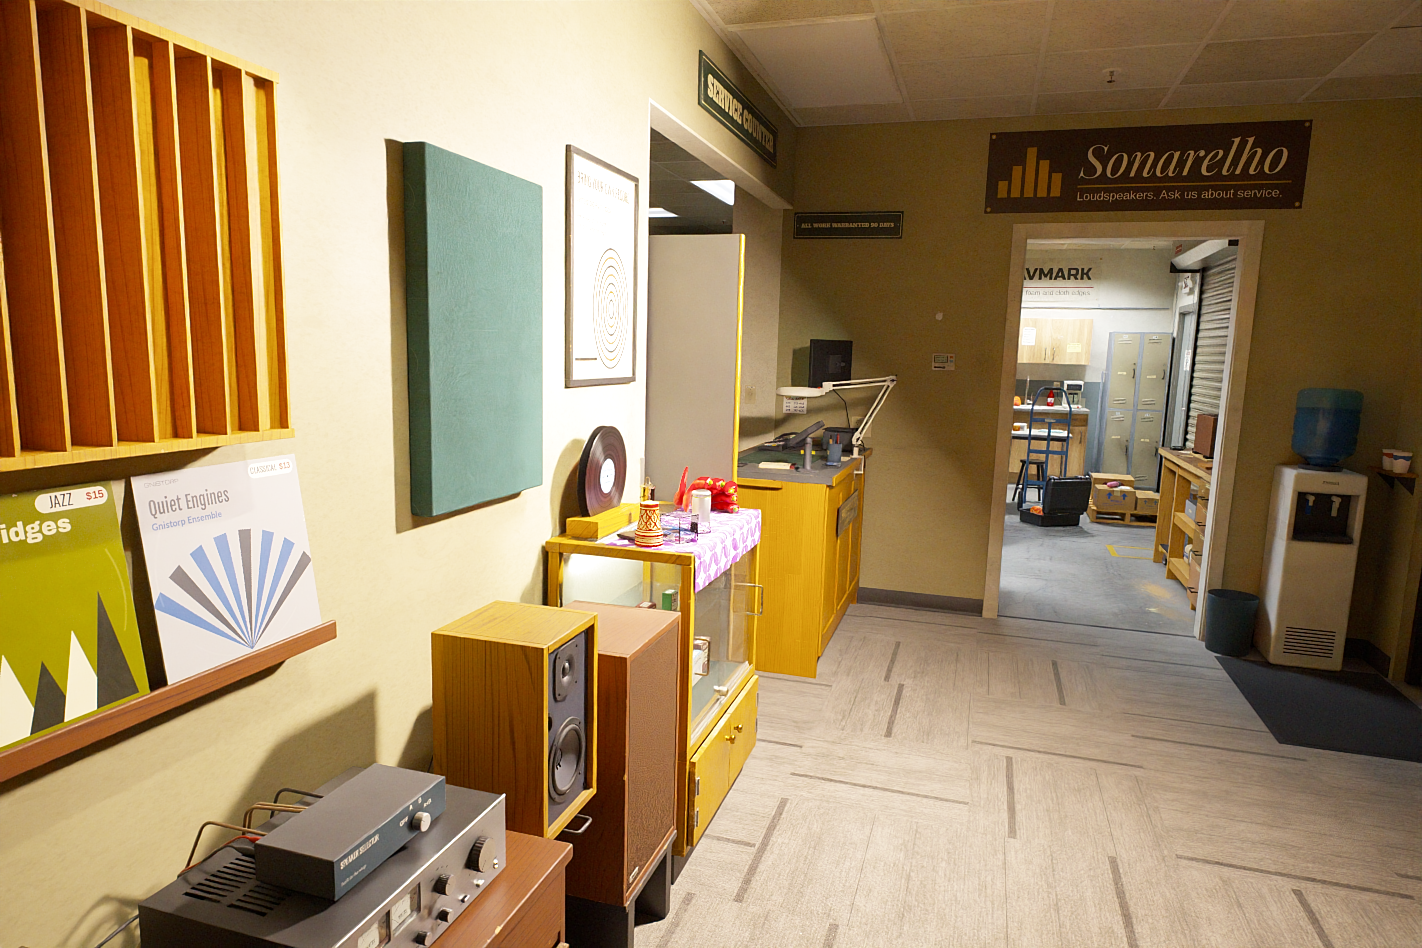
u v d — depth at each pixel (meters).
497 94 2.100
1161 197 4.582
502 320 2.090
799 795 3.026
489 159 2.088
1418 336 4.276
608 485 2.666
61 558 1.161
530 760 1.673
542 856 1.531
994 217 4.844
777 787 3.077
